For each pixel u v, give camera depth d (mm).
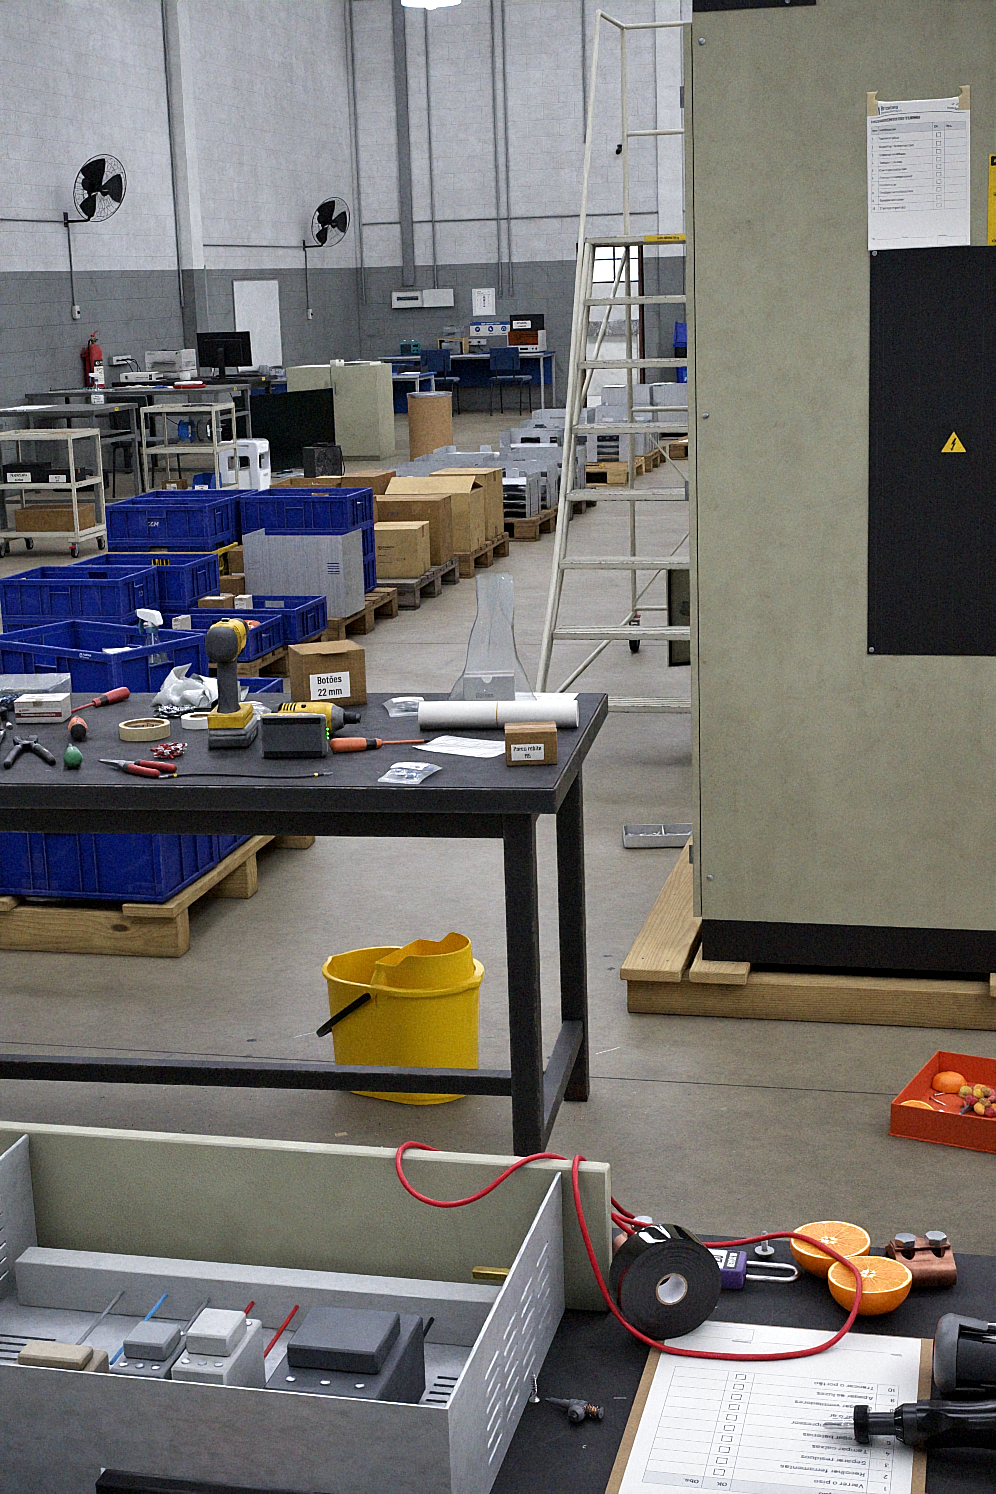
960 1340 1611
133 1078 4087
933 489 4410
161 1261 1809
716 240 4399
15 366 17528
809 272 4370
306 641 9252
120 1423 1463
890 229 4311
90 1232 1887
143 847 5243
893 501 4435
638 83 25498
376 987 4248
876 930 4661
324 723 3677
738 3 4278
